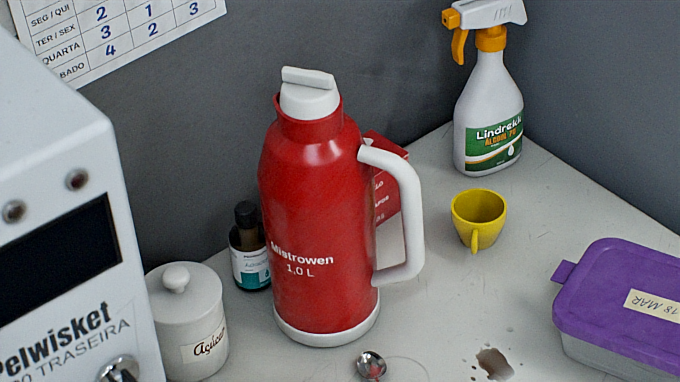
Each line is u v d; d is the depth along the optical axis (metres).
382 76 1.481
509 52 1.552
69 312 0.639
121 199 0.623
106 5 1.179
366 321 1.299
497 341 1.297
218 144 1.365
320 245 1.205
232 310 1.348
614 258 1.290
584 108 1.488
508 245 1.399
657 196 1.457
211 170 1.378
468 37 1.547
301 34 1.363
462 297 1.345
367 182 1.194
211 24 1.275
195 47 1.276
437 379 1.264
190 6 1.243
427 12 1.476
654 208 1.470
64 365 0.656
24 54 0.638
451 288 1.355
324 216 1.182
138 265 0.654
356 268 1.242
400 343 1.301
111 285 0.649
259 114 1.382
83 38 1.180
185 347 1.241
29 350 0.634
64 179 0.594
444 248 1.401
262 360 1.294
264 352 1.302
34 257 0.604
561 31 1.459
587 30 1.423
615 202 1.442
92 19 1.176
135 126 1.278
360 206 1.198
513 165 1.498
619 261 1.287
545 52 1.498
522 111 1.459
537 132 1.580
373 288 1.290
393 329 1.316
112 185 0.615
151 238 1.371
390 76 1.490
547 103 1.539
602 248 1.299
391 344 1.301
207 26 1.273
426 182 1.484
